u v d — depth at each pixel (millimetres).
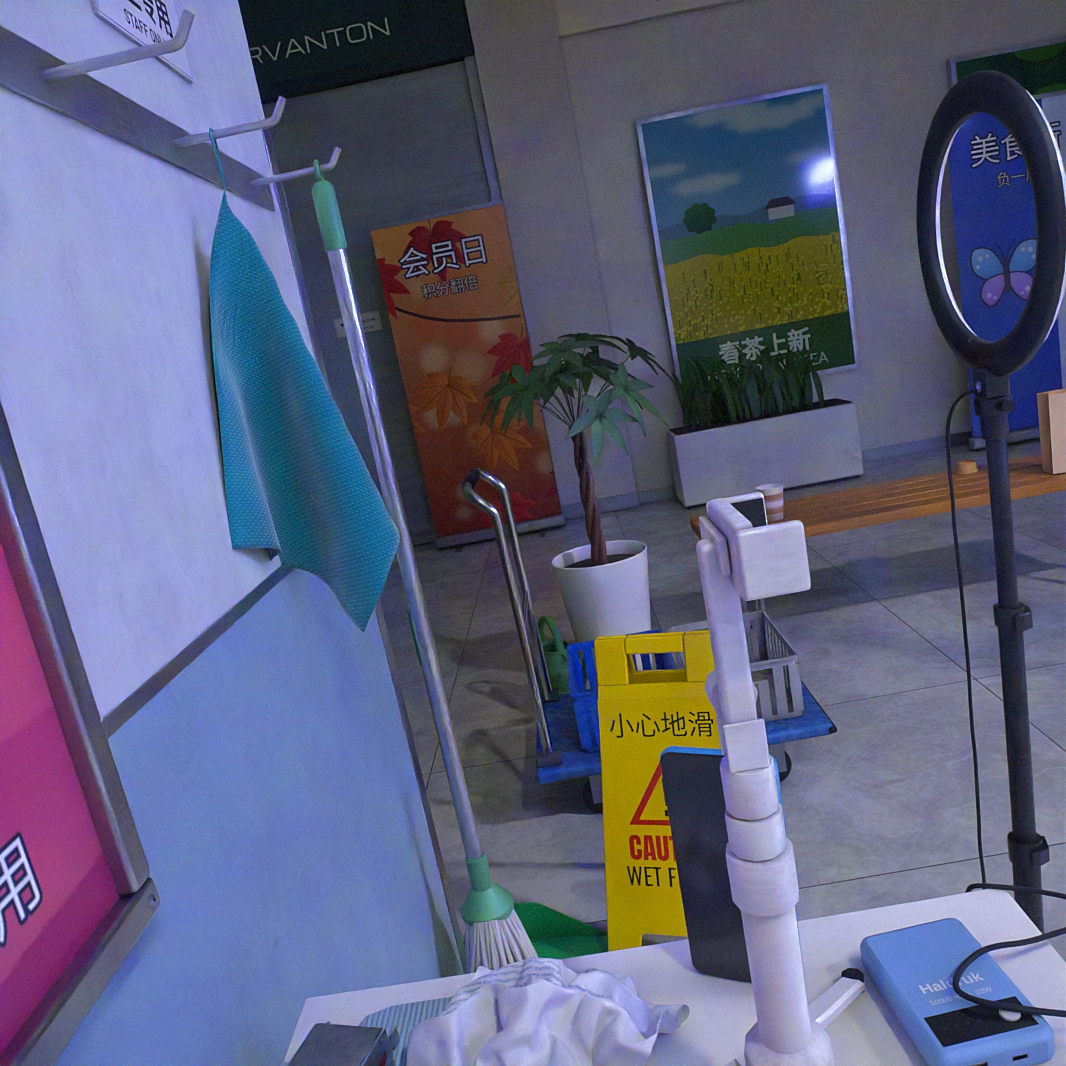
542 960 552
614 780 1663
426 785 2554
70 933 459
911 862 1805
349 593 893
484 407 5485
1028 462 3077
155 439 677
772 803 393
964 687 2501
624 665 1653
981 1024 478
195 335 791
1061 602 2951
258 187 1050
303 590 958
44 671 478
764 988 414
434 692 1150
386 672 1253
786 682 2297
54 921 448
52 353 555
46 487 523
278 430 888
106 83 699
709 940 574
